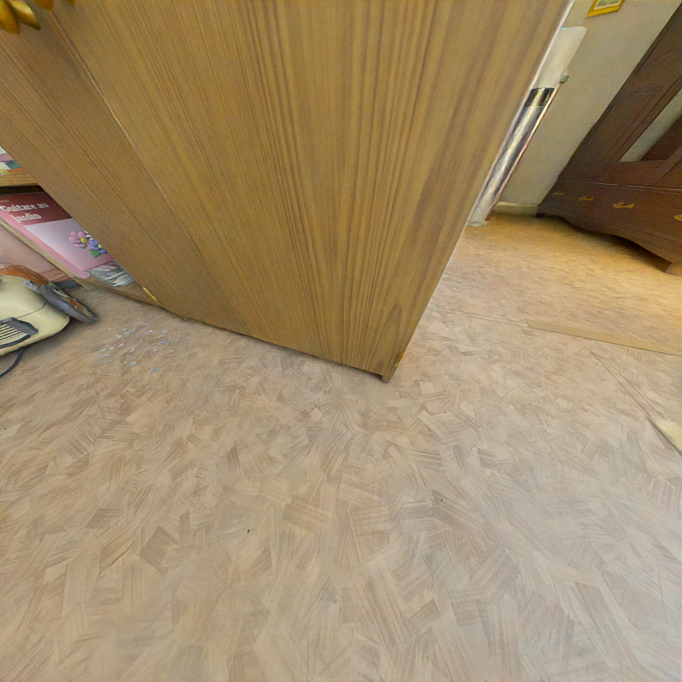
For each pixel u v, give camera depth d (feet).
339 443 1.094
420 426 1.154
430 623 0.635
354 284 0.745
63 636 0.621
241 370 1.515
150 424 1.192
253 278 0.947
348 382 1.410
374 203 0.508
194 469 1.004
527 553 0.749
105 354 1.671
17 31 0.440
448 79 0.319
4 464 1.023
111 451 1.073
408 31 0.298
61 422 1.207
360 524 0.833
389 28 0.302
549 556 0.740
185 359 1.617
